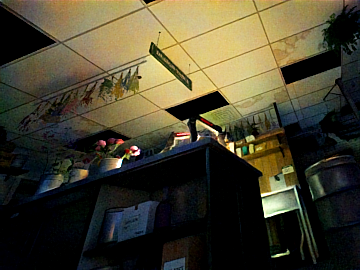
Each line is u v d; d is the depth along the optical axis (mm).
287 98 4541
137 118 3969
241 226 1335
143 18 2451
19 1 2052
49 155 4288
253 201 1715
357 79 4527
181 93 3665
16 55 2474
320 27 3134
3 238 1310
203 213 1496
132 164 1300
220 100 4062
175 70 2675
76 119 3626
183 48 2907
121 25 2462
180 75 2758
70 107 2675
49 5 2135
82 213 1240
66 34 2409
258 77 3762
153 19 2486
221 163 1365
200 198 1565
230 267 1062
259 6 2644
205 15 2586
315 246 2889
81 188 1352
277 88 4156
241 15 2692
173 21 2560
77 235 1167
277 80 3952
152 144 4901
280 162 3750
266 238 1703
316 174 2120
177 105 3900
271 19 2837
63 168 4435
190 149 1259
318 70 3959
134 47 2734
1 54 2426
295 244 3008
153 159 1275
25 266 1159
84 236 1172
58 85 2964
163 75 3236
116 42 2623
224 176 1352
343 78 4378
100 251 1124
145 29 2566
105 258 1225
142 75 3146
